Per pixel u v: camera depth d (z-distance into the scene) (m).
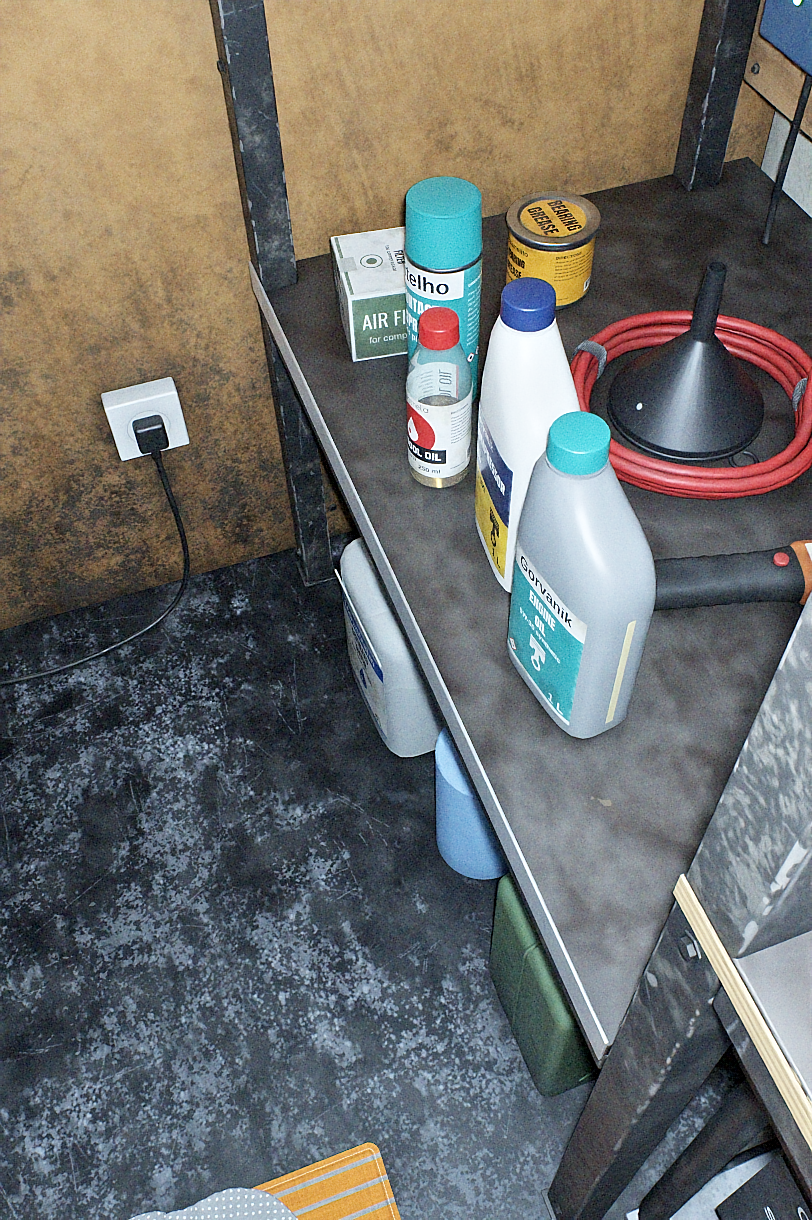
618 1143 0.703
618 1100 0.669
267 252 1.096
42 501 1.336
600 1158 0.766
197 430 1.336
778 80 1.080
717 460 0.961
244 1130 1.088
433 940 1.202
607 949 0.696
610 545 0.660
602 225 1.186
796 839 0.350
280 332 1.069
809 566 0.842
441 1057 1.126
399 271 1.018
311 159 1.117
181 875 1.256
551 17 1.091
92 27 0.952
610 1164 0.752
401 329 1.036
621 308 1.097
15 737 1.376
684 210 1.200
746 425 0.960
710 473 0.906
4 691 1.419
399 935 1.207
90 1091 1.114
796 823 0.346
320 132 1.098
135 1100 1.108
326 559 1.489
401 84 1.089
